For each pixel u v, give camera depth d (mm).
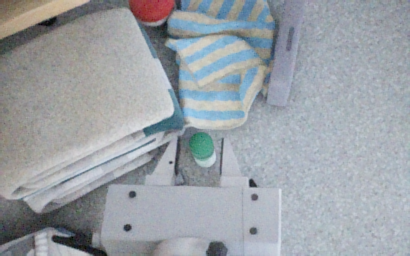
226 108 935
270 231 523
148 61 822
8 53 797
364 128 938
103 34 808
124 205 537
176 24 913
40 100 787
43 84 792
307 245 910
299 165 928
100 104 789
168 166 574
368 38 960
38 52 799
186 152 930
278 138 934
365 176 927
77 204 916
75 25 808
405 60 955
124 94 793
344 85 948
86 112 788
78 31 805
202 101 935
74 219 913
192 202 538
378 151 933
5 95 783
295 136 935
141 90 800
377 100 945
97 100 790
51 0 522
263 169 927
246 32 936
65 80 794
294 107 942
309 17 964
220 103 935
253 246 522
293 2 861
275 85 847
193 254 504
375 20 964
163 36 957
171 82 946
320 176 926
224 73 938
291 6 860
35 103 785
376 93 946
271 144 933
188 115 925
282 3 967
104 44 804
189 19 909
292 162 929
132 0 903
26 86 789
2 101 782
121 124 787
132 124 790
